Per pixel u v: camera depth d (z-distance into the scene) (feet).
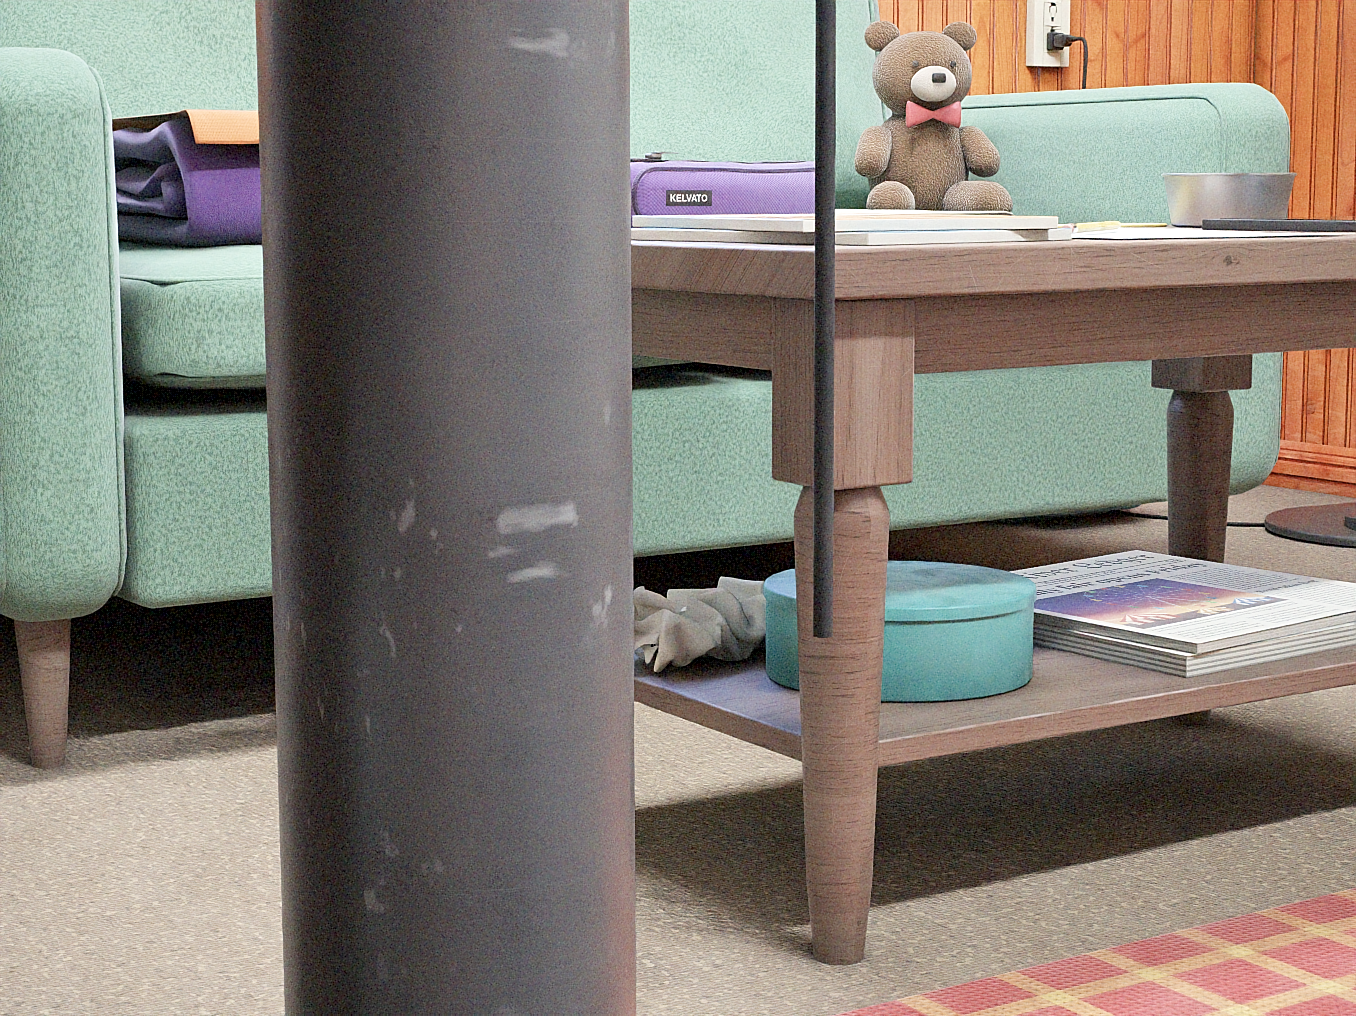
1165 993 4.447
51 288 5.923
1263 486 12.059
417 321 2.090
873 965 4.678
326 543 2.152
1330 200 11.656
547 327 2.125
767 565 9.613
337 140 2.087
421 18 2.051
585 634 2.196
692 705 5.080
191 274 6.174
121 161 7.179
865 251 4.354
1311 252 5.008
